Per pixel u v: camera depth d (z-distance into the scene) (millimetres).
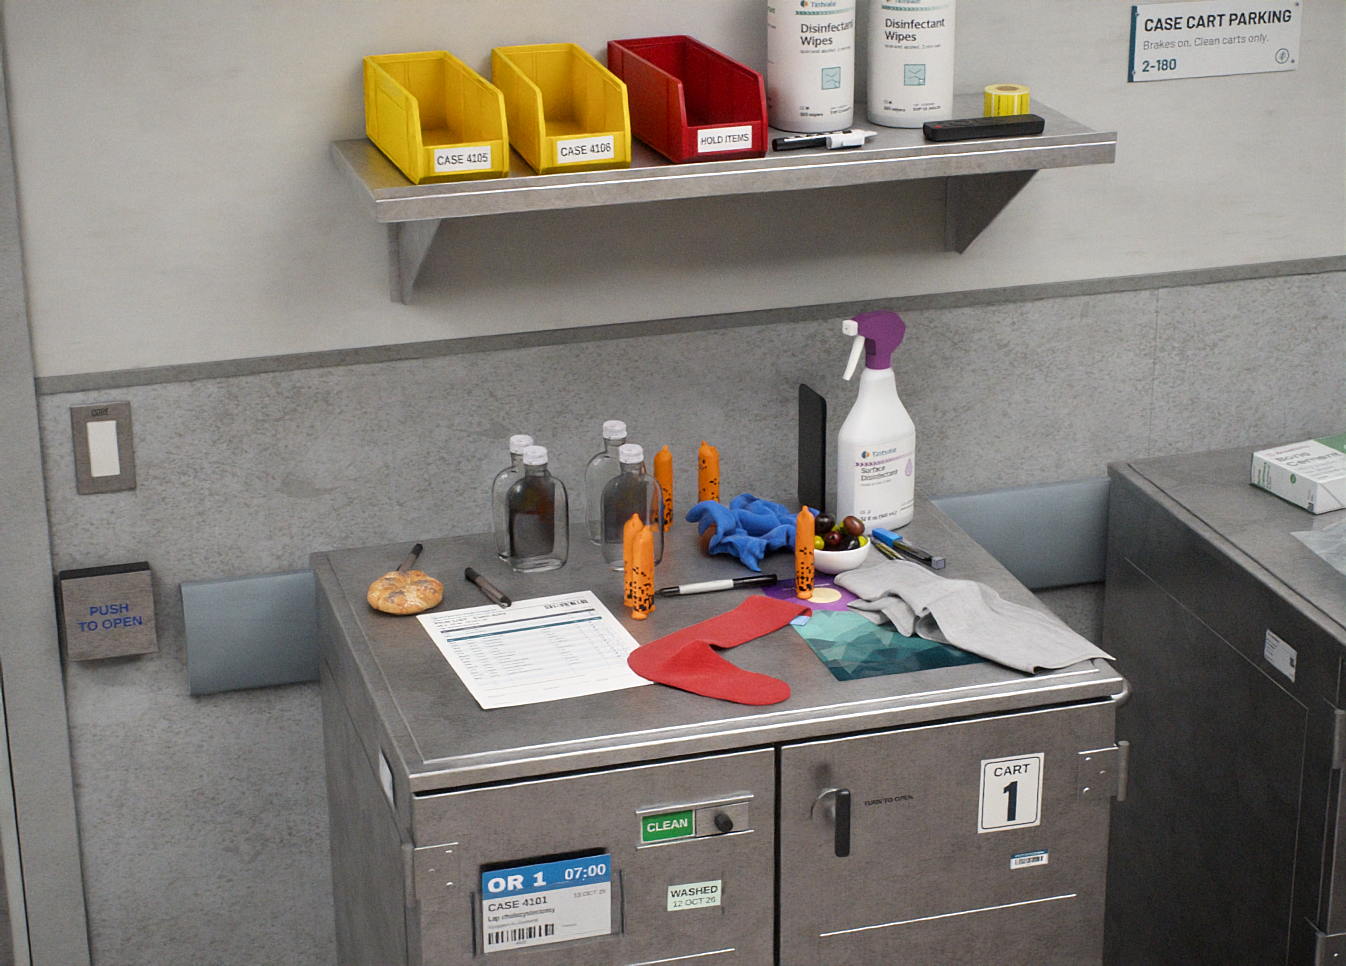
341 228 3298
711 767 2885
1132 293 3644
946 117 3307
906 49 3255
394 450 3415
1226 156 3615
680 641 3078
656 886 2915
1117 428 3708
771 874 2952
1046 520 3701
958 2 3430
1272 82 3598
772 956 2989
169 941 3557
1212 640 3407
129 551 3359
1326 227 3697
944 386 3609
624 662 3030
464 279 3365
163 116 3189
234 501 3376
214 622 3401
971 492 3674
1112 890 3794
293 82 3220
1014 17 3459
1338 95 3633
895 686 2968
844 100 3273
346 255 3311
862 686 2968
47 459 3289
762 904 2962
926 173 3166
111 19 3134
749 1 3350
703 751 2873
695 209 3422
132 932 3537
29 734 3391
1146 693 3615
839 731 2912
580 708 2921
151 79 3171
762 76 3104
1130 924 3747
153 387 3296
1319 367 3769
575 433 3478
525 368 3428
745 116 3157
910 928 3028
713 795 2897
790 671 3007
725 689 2950
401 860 2908
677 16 3329
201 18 3163
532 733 2863
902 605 3121
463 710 2918
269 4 3181
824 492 3429
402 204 2996
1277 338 3733
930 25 3247
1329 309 3742
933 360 3591
